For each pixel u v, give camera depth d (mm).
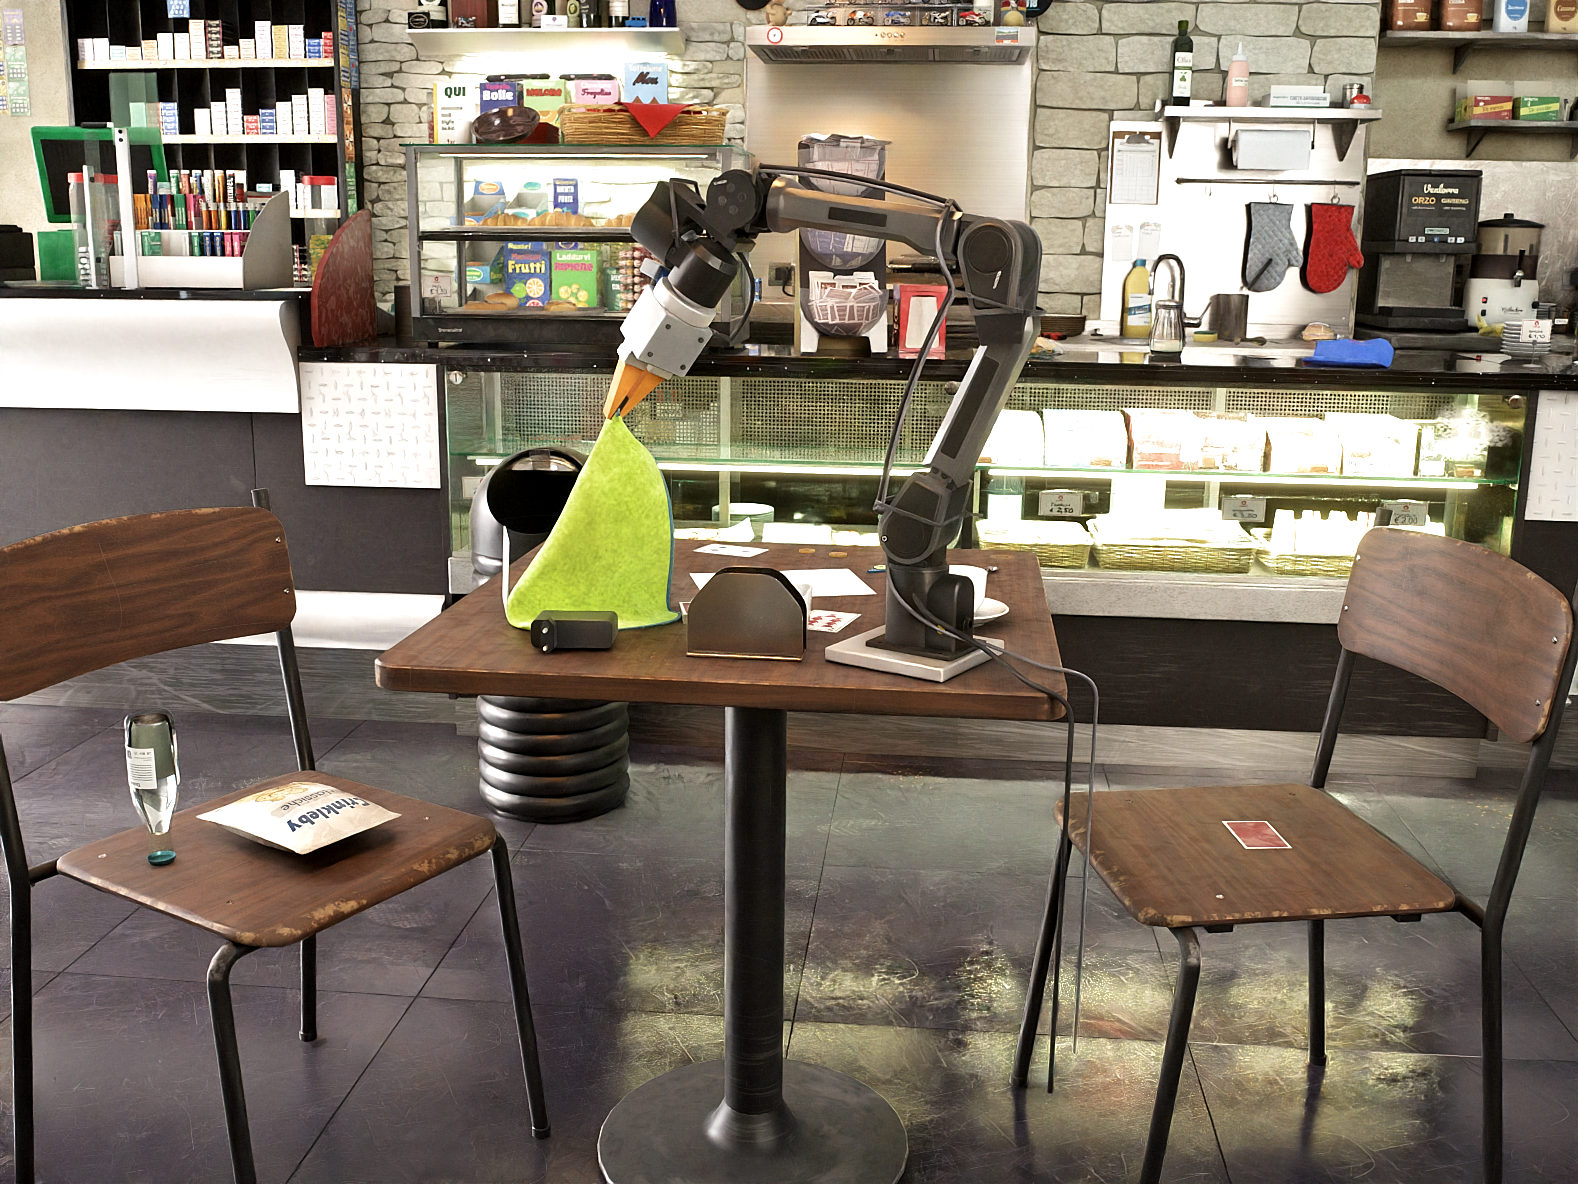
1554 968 2491
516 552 2940
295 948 2510
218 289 3414
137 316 3329
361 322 3597
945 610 1497
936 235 1403
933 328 1426
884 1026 2288
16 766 3350
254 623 2008
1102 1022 2307
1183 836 1858
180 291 3350
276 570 2035
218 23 5083
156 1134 1976
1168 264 5065
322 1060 2167
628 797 3225
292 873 1713
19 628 1727
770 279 5210
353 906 1658
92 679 3765
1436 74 5148
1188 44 4778
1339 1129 2026
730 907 1870
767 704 1465
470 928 2596
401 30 5144
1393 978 2454
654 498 1667
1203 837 1856
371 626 3494
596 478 1641
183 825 1847
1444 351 4718
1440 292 4991
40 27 5268
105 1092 2071
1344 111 4689
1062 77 4974
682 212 1534
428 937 2559
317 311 3342
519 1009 1952
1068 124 5009
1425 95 5166
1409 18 4963
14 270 3494
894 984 2420
